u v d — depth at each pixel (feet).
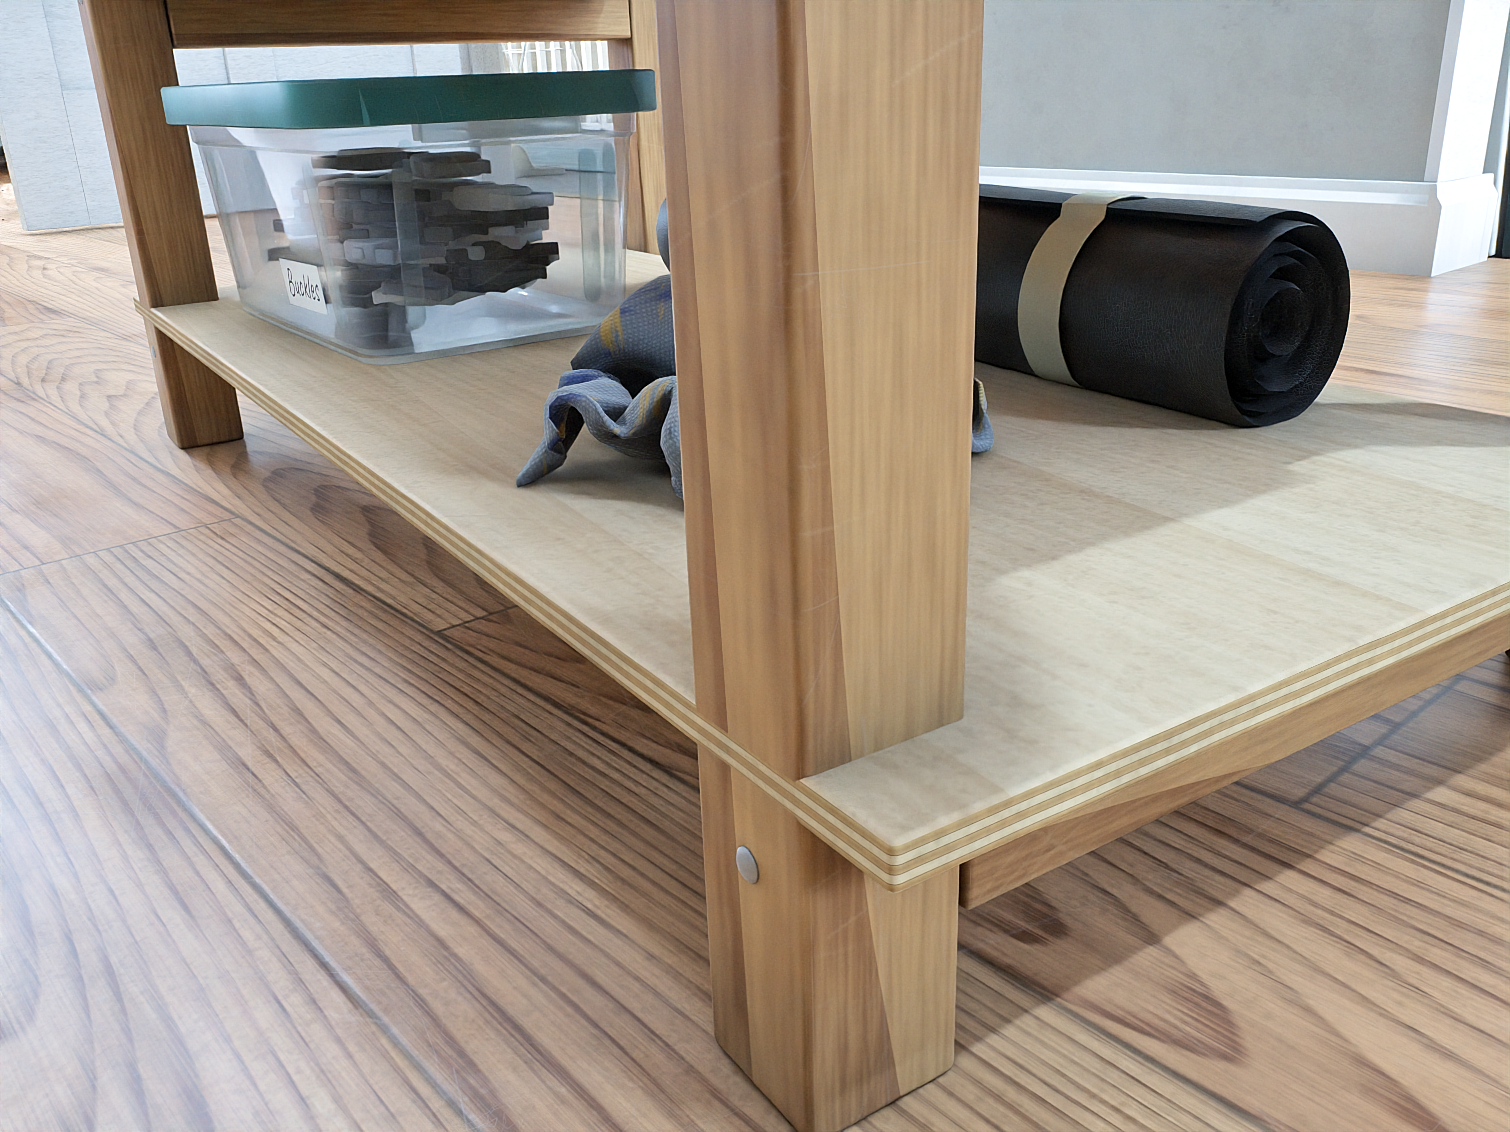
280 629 1.883
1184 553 1.175
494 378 1.969
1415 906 1.185
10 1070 1.046
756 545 0.805
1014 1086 0.993
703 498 0.850
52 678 1.751
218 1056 1.054
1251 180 4.875
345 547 2.209
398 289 2.228
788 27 0.664
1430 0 4.276
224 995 1.124
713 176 0.750
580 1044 1.052
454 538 1.319
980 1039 1.042
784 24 0.664
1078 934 1.163
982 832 0.794
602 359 1.569
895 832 0.762
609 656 1.045
